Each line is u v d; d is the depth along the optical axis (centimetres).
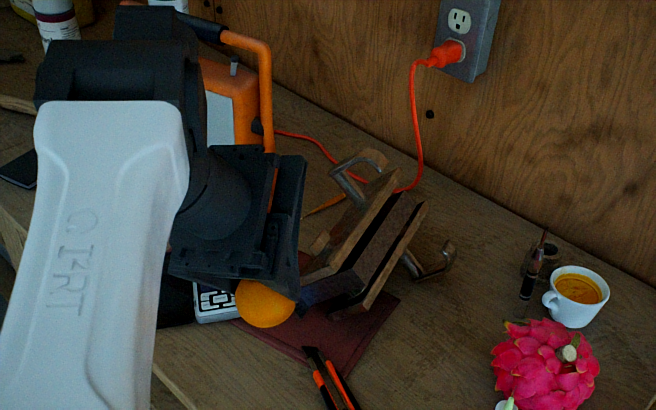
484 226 91.8
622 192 82.3
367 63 104.5
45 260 25.3
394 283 82.7
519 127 89.0
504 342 68.6
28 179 95.0
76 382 22.1
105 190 27.4
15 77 120.3
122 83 32.2
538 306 80.4
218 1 126.5
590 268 85.9
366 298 70.7
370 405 68.8
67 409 21.5
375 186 81.9
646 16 71.7
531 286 75.3
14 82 118.9
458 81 93.0
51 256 25.2
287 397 69.3
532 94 85.4
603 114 79.7
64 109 30.3
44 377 22.2
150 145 29.2
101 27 137.9
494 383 71.5
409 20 94.8
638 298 82.0
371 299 71.2
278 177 50.3
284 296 52.9
